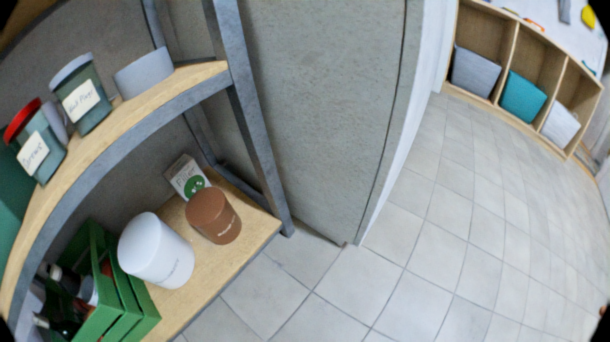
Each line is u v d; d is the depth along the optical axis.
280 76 0.258
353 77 0.190
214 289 0.369
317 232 0.582
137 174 0.449
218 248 0.444
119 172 0.392
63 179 0.080
